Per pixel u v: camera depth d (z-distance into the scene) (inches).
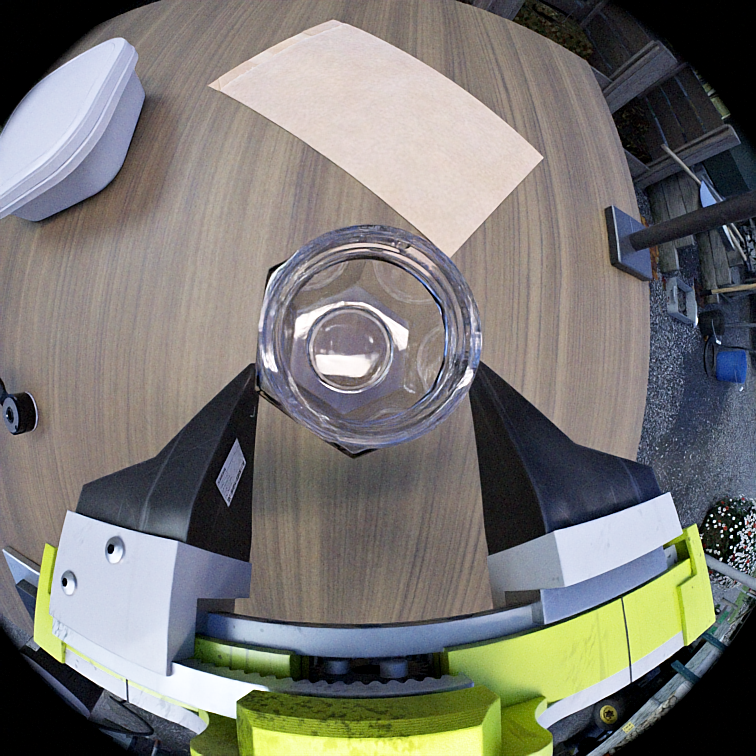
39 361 5.53
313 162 6.49
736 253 39.61
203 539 2.06
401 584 7.42
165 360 6.26
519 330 7.48
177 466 2.31
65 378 5.75
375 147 6.54
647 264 7.75
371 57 6.22
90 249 5.67
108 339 5.96
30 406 5.27
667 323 51.23
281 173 6.40
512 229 7.33
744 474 73.38
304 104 6.14
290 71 5.97
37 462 5.58
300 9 5.82
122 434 6.14
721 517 54.44
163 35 5.00
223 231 6.30
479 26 6.86
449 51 6.77
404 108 6.48
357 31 6.16
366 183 6.66
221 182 6.18
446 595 7.67
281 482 6.81
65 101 2.72
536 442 2.49
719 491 65.09
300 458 6.85
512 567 2.30
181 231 6.12
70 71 2.50
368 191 6.74
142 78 5.23
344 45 6.08
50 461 5.70
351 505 7.08
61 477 5.78
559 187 7.54
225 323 6.45
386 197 6.75
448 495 7.43
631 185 8.14
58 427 5.75
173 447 2.50
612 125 7.99
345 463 7.01
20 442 5.42
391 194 6.76
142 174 5.76
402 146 6.63
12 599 4.90
